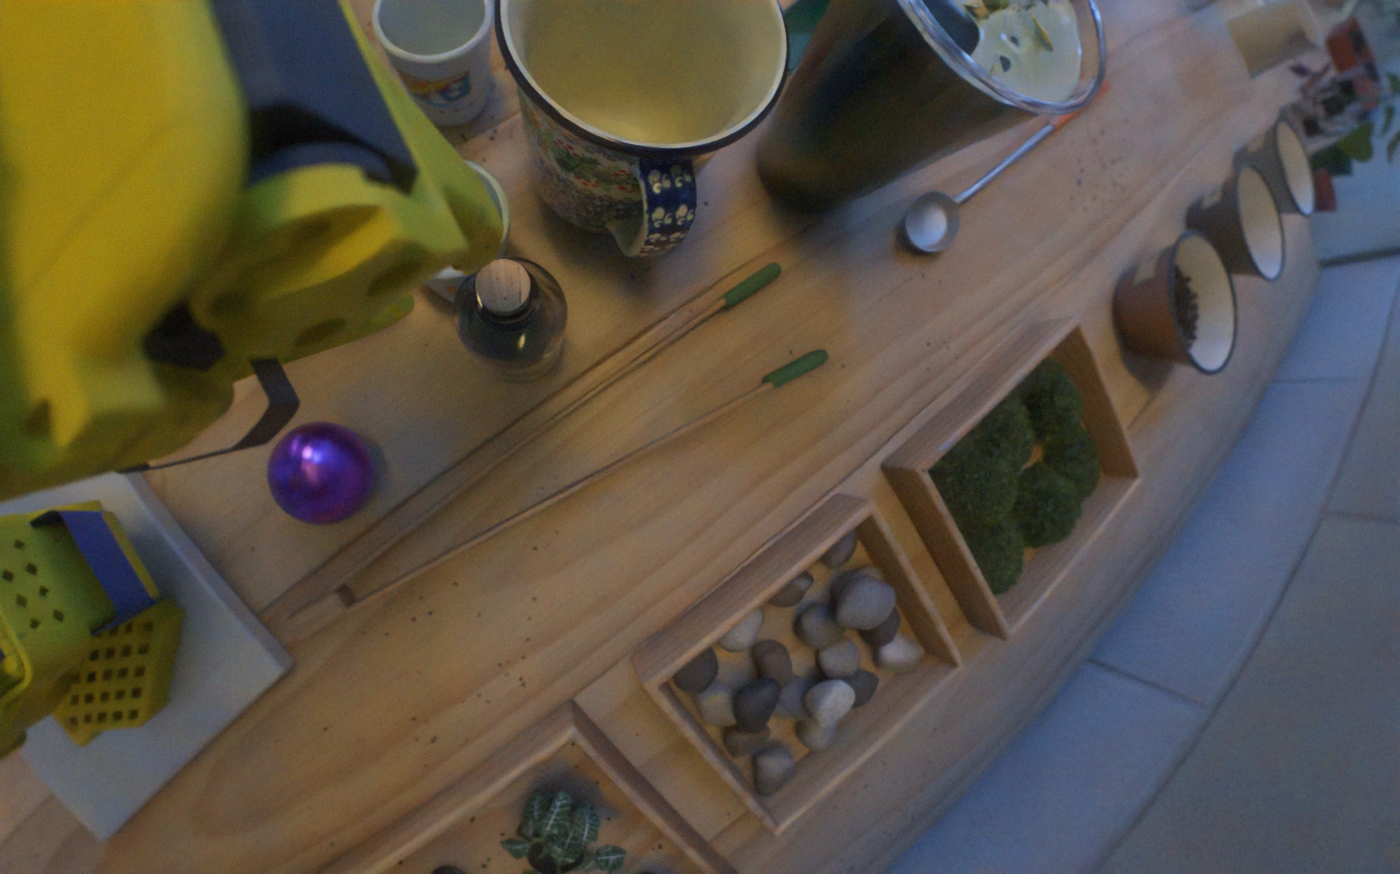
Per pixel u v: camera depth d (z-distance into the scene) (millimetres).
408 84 191
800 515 287
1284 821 192
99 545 139
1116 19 360
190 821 201
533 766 222
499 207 187
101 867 182
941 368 308
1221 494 402
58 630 110
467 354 237
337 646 224
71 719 162
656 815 239
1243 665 279
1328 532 297
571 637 254
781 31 151
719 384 270
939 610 315
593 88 223
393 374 228
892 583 287
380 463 228
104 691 165
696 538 270
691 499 269
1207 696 282
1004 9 144
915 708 272
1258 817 204
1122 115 359
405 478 231
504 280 146
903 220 298
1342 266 493
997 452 304
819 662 279
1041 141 330
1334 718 210
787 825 252
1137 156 364
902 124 172
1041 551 329
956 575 297
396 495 230
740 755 258
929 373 306
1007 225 321
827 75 180
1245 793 219
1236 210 326
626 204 197
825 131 201
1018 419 306
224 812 206
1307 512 323
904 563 264
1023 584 316
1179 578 370
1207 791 236
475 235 86
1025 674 341
